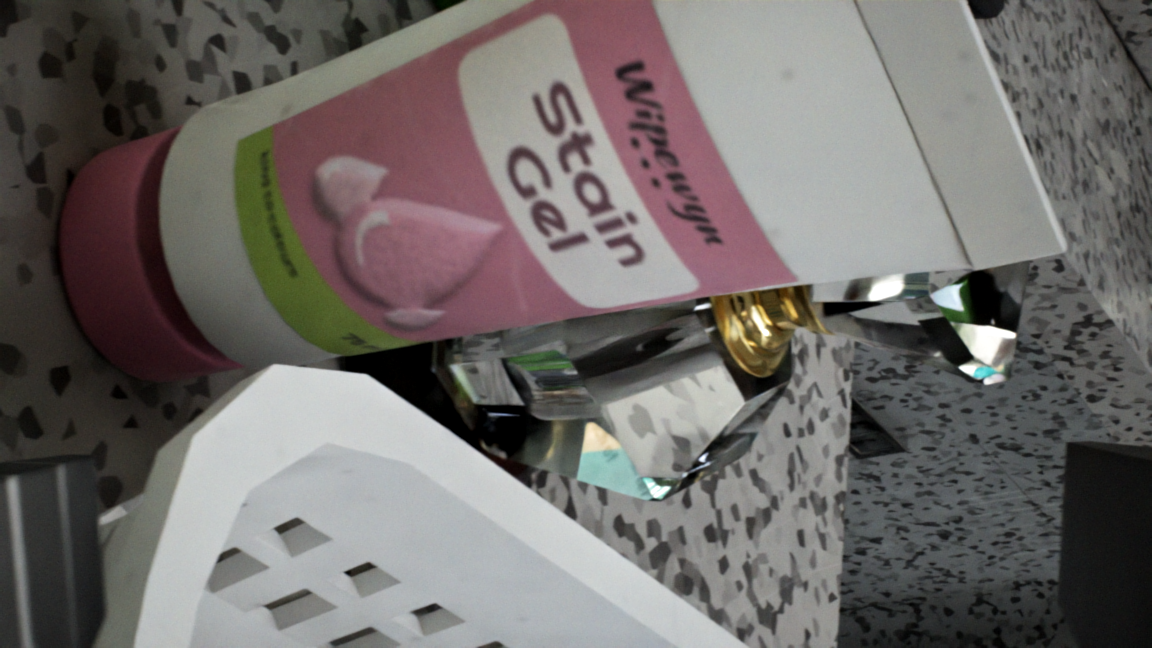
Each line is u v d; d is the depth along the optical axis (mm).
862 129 239
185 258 265
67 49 290
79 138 289
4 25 280
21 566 108
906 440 785
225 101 276
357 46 350
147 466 289
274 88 268
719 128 240
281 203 257
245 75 323
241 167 261
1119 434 768
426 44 249
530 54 241
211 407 222
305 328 266
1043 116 669
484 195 249
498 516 256
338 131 253
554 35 239
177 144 271
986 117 233
